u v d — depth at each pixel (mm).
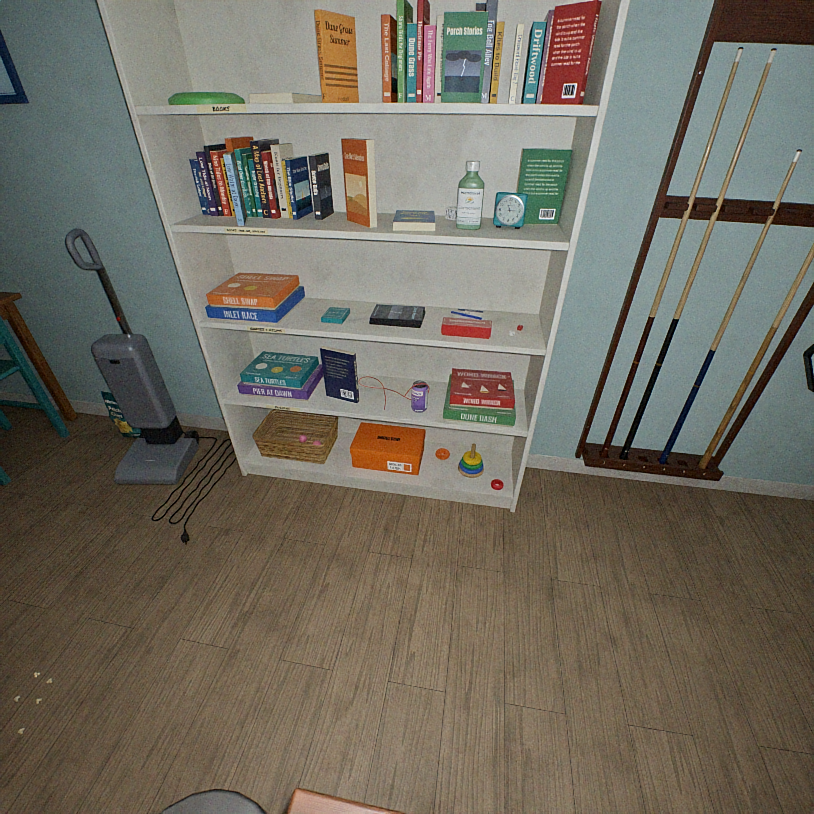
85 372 2223
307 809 457
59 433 2203
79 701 1213
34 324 2087
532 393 1558
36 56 1376
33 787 1045
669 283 1467
